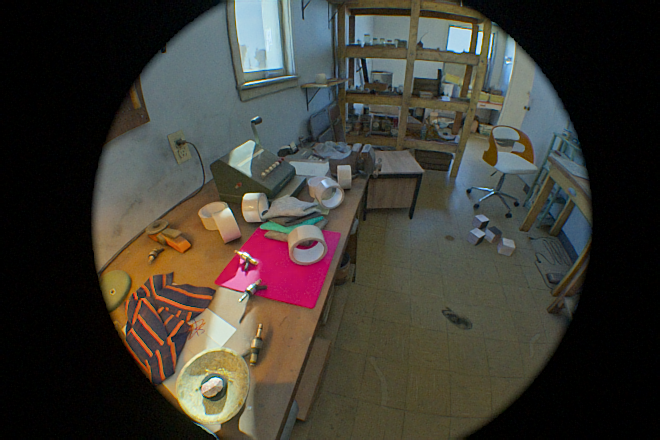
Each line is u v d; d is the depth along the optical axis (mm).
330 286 515
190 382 283
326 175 976
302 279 522
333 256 585
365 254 1757
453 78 4369
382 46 2260
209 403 267
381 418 908
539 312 1290
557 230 1852
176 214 743
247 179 711
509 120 4316
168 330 399
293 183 838
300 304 469
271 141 1407
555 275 1473
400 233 1962
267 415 306
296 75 1535
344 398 982
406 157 2049
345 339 1224
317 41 1798
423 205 2324
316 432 862
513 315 1295
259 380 349
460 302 1398
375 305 1398
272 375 357
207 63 802
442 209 2264
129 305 417
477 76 2113
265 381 348
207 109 865
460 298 1422
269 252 594
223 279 519
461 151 2642
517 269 1601
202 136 870
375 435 849
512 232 1960
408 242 1867
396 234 1951
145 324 383
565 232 1777
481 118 4968
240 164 718
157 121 660
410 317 1327
